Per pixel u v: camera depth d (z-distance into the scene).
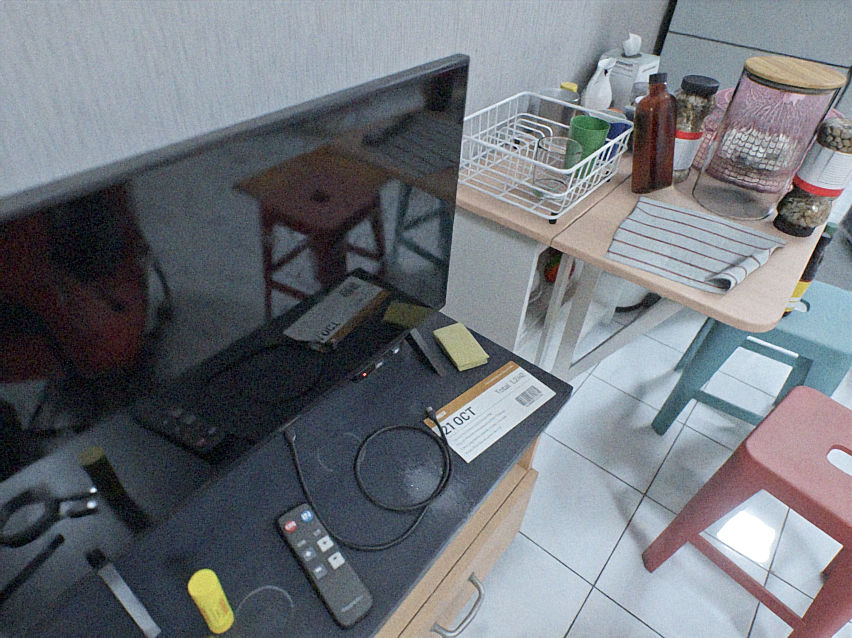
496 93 1.126
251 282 0.577
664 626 1.153
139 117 0.585
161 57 0.575
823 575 1.254
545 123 1.206
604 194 1.067
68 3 0.492
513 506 1.024
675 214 1.018
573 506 1.355
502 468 0.788
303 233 0.605
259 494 0.738
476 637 1.118
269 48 0.670
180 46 0.586
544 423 0.859
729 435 1.550
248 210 0.530
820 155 0.894
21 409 0.441
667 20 1.725
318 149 0.566
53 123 0.525
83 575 0.579
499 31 1.035
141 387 0.526
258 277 0.582
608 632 1.138
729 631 1.152
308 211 0.596
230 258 0.540
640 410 1.604
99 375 0.484
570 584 1.209
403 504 0.737
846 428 1.012
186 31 0.583
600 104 1.340
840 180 0.898
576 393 1.642
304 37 0.702
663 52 1.701
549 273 1.411
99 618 0.613
